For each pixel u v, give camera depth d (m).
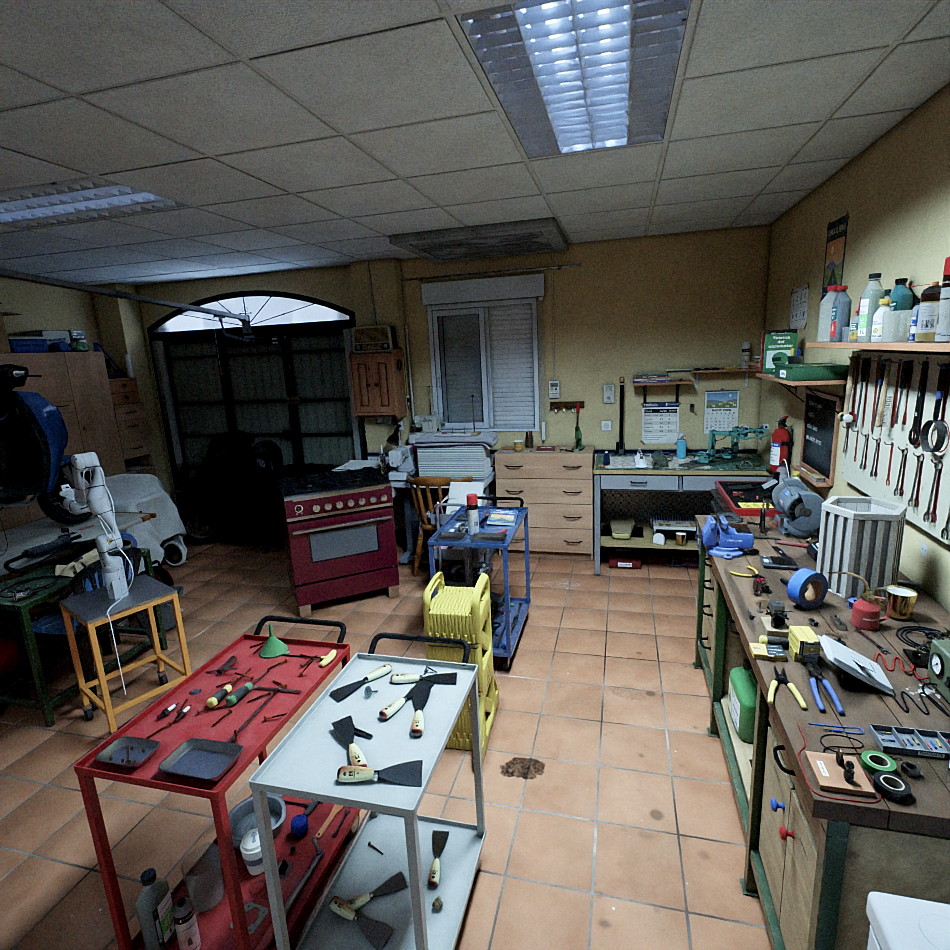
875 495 2.374
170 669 3.444
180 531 5.017
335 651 2.021
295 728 1.615
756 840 1.830
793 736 1.330
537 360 4.917
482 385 5.104
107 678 3.032
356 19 1.386
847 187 2.809
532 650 3.449
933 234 2.026
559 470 4.694
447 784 2.420
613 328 4.708
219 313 5.151
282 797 2.231
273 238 3.864
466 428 5.247
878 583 1.964
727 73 1.776
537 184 2.911
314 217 3.339
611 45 1.614
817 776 1.191
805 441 3.389
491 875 1.992
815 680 1.514
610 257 4.590
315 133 2.082
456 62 1.619
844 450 2.678
